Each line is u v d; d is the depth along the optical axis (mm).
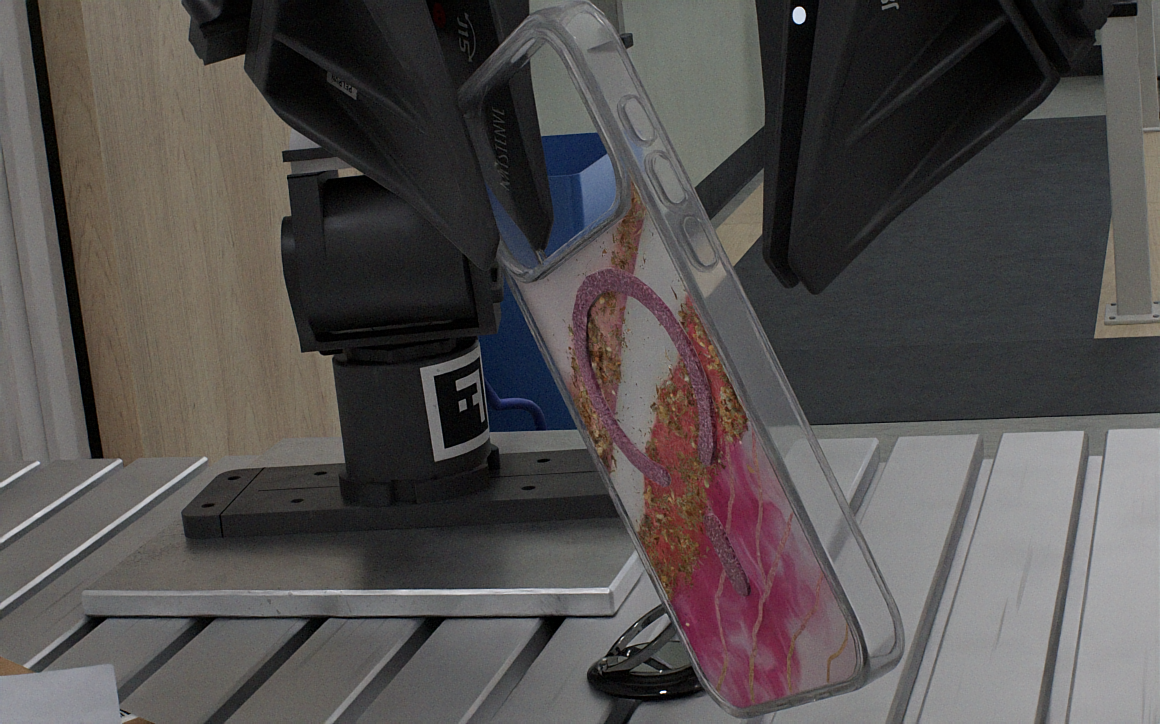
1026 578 848
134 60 2212
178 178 2307
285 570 913
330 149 587
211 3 589
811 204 544
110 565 981
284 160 906
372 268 912
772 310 4505
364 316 926
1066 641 814
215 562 932
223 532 964
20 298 2074
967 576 858
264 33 580
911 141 556
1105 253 4708
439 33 591
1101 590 827
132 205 2194
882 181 554
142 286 2209
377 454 952
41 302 2086
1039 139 6248
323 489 986
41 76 2474
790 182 555
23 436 2073
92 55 2119
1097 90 7376
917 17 549
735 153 6149
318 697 805
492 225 563
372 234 911
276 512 959
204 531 966
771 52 553
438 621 894
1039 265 4659
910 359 4042
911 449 1030
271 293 2547
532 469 983
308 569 912
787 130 552
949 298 4448
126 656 866
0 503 1096
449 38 587
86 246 2156
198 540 965
